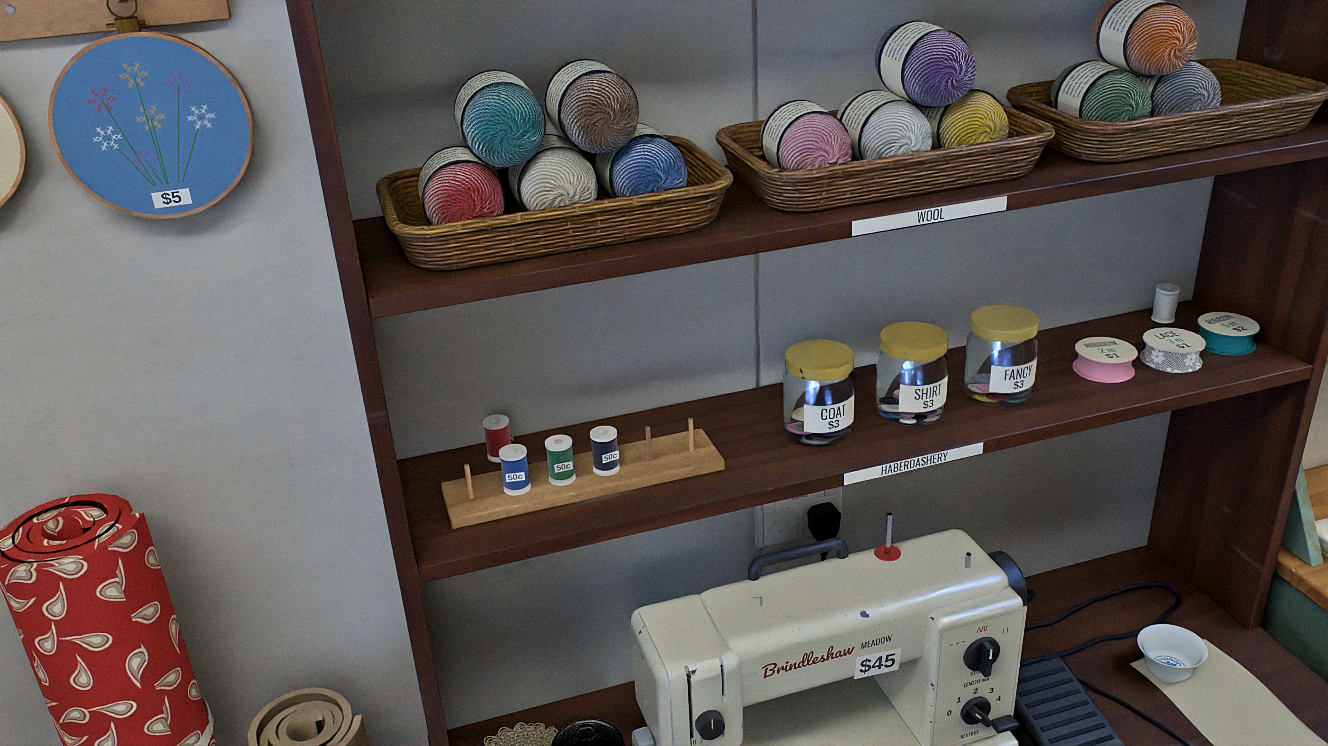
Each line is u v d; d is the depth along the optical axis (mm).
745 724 1263
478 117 934
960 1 1192
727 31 1128
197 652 1244
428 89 1062
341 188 873
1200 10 1290
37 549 983
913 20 1185
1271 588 1528
